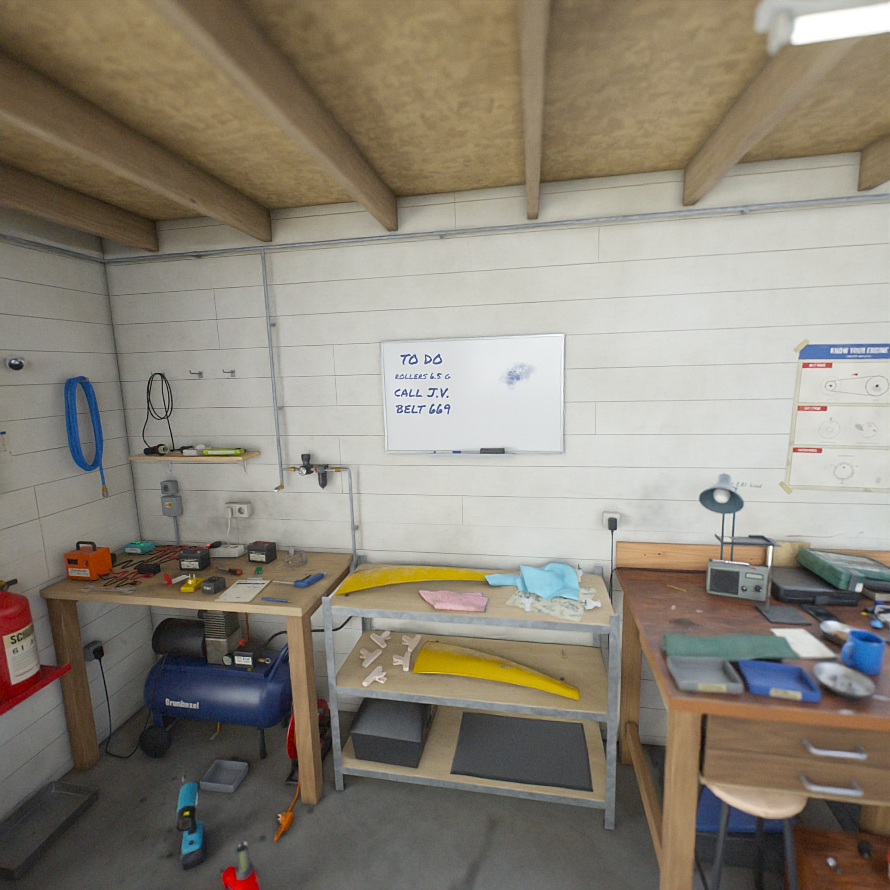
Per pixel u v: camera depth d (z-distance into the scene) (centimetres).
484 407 210.6
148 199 198.8
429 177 184.6
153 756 223.0
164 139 149.1
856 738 121.2
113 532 239.9
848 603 170.6
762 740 125.7
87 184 181.7
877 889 132.7
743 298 186.5
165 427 243.2
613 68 120.0
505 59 115.3
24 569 197.8
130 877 170.0
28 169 167.4
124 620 246.3
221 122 140.1
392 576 204.9
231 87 123.3
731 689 127.5
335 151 140.7
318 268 215.7
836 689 124.1
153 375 235.4
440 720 225.6
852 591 170.0
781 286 183.5
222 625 219.9
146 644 260.3
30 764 200.0
